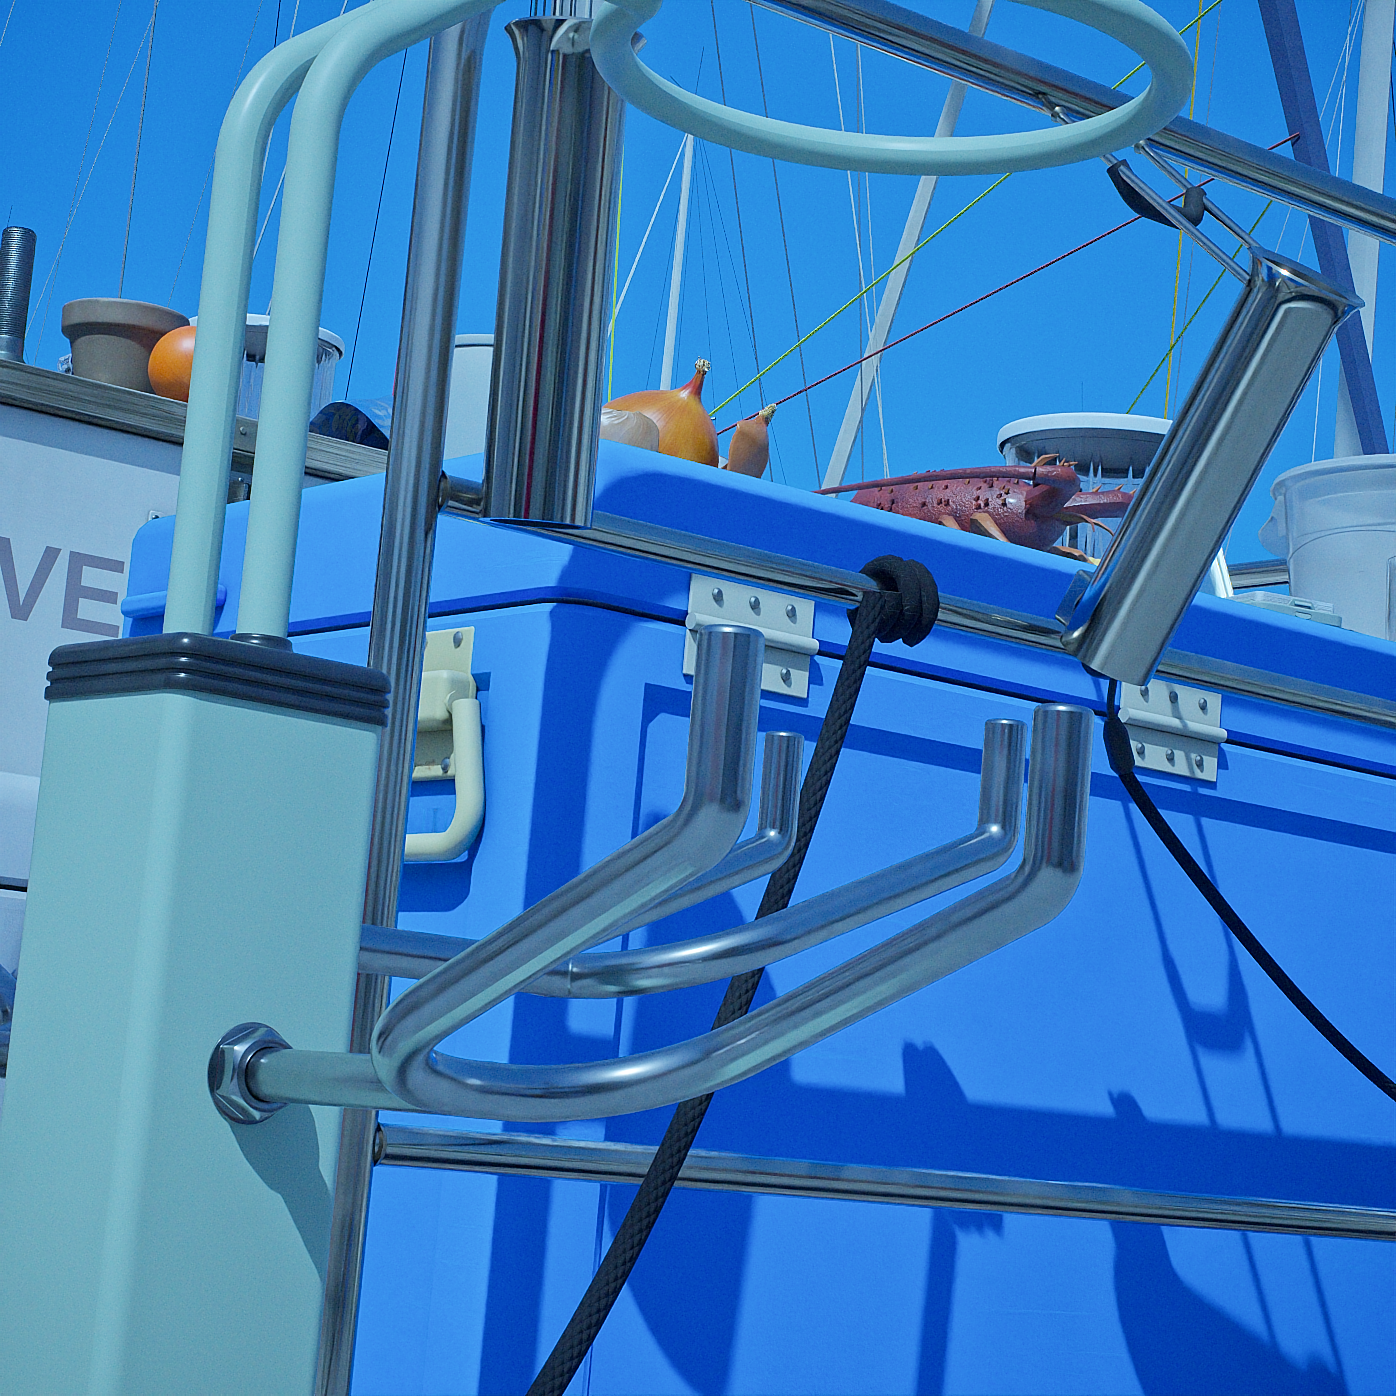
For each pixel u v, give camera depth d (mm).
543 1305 1568
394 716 1381
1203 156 1736
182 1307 587
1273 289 1530
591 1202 1590
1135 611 1581
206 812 596
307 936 610
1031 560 1812
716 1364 1642
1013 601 1800
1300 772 1946
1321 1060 1952
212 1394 590
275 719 607
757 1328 1660
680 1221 1632
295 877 609
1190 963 1883
